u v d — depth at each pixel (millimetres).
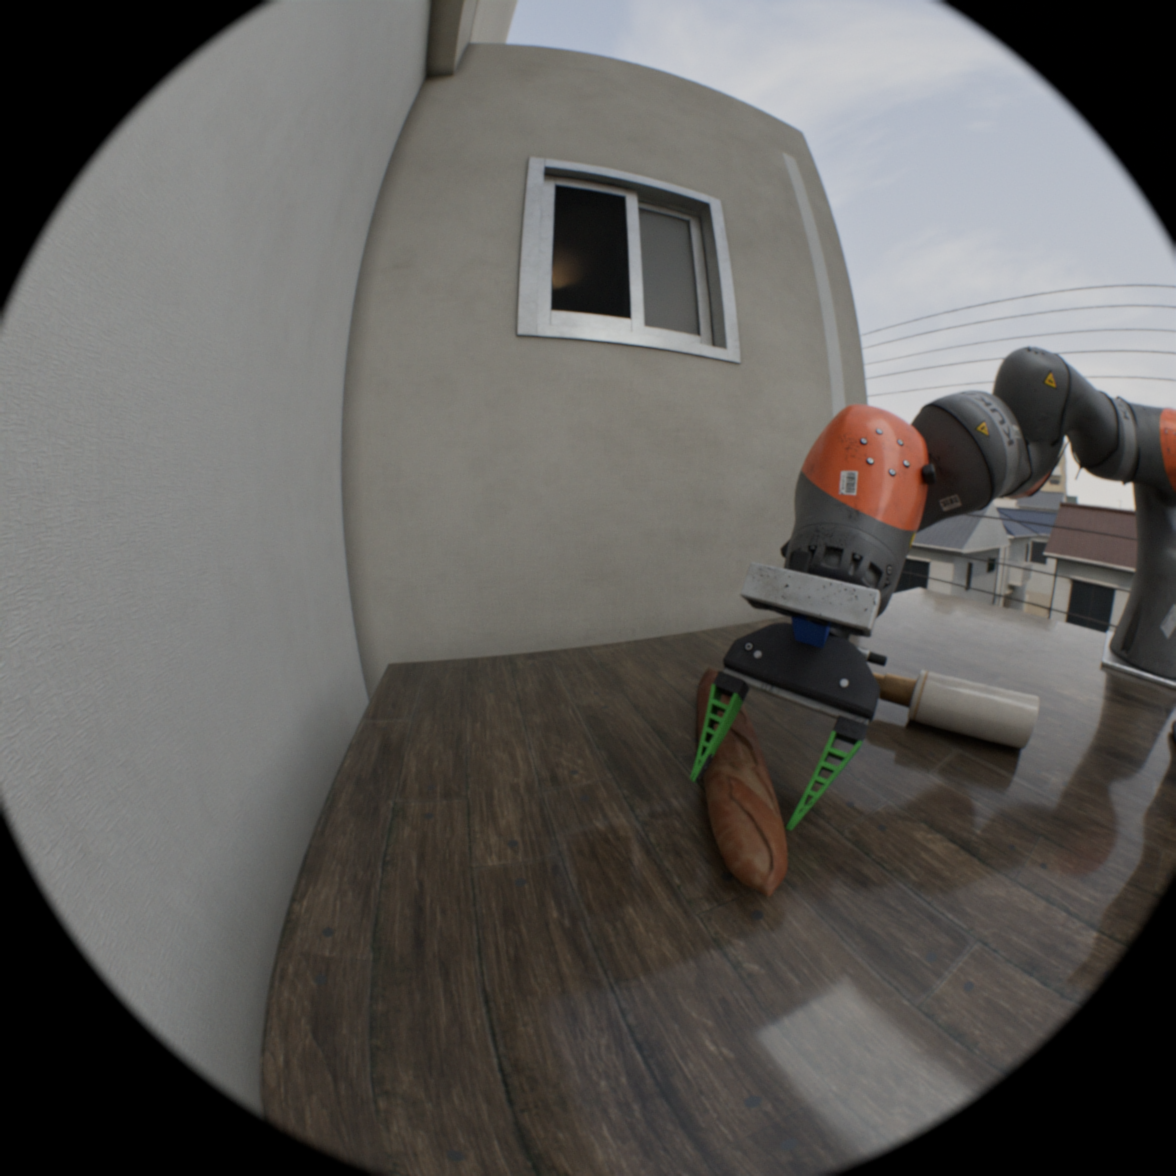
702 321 849
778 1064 60
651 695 453
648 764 321
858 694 224
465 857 208
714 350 809
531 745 352
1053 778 158
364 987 94
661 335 825
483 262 637
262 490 343
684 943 146
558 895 184
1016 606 17393
